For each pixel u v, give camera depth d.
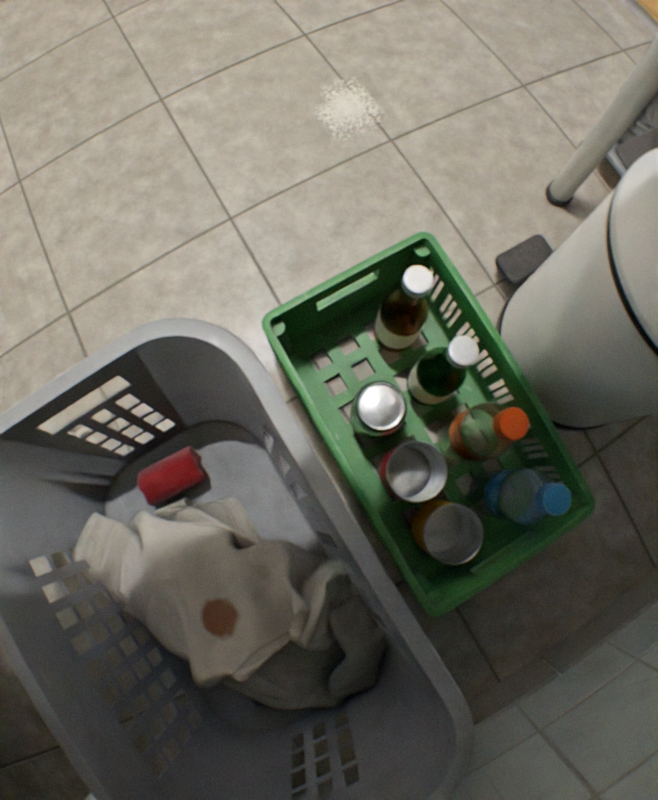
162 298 0.756
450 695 0.412
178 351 0.507
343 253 0.765
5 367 0.741
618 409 0.529
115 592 0.611
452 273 0.599
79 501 0.640
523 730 0.515
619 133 0.576
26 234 0.783
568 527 0.543
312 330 0.728
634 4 0.877
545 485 0.481
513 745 0.498
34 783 0.616
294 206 0.781
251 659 0.513
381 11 0.862
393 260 0.630
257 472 0.704
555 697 0.542
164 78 0.837
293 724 0.633
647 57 0.454
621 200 0.390
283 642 0.530
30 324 0.753
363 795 0.437
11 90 0.847
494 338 0.584
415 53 0.840
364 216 0.776
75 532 0.618
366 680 0.600
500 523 0.678
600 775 0.373
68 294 0.761
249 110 0.818
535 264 0.713
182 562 0.547
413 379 0.646
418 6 0.865
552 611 0.664
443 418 0.706
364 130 0.807
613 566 0.674
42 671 0.430
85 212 0.787
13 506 0.521
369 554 0.437
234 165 0.797
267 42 0.849
